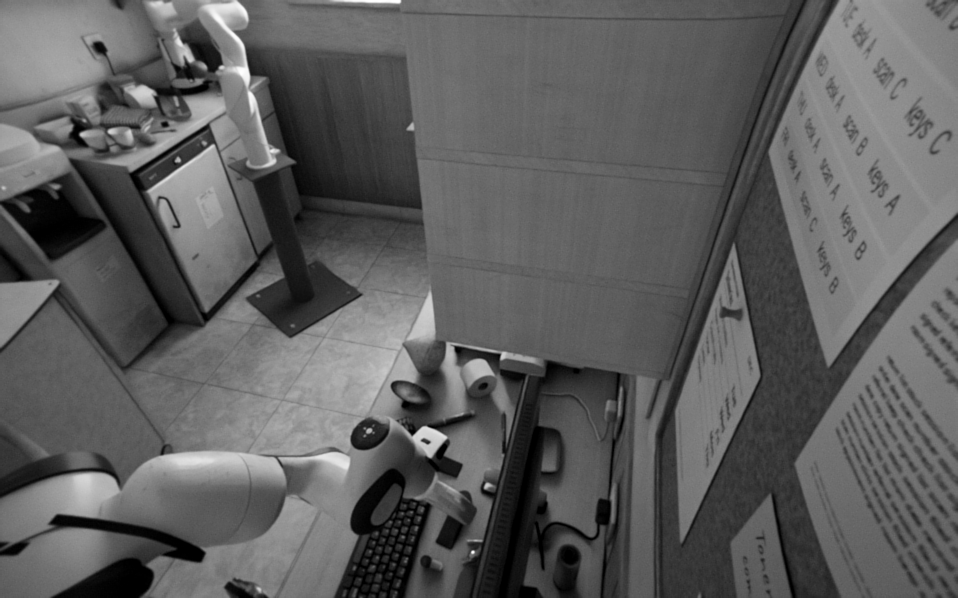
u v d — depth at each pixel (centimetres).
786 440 26.9
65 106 242.9
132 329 252.0
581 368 140.5
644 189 54.0
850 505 20.8
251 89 276.6
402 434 88.7
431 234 65.2
